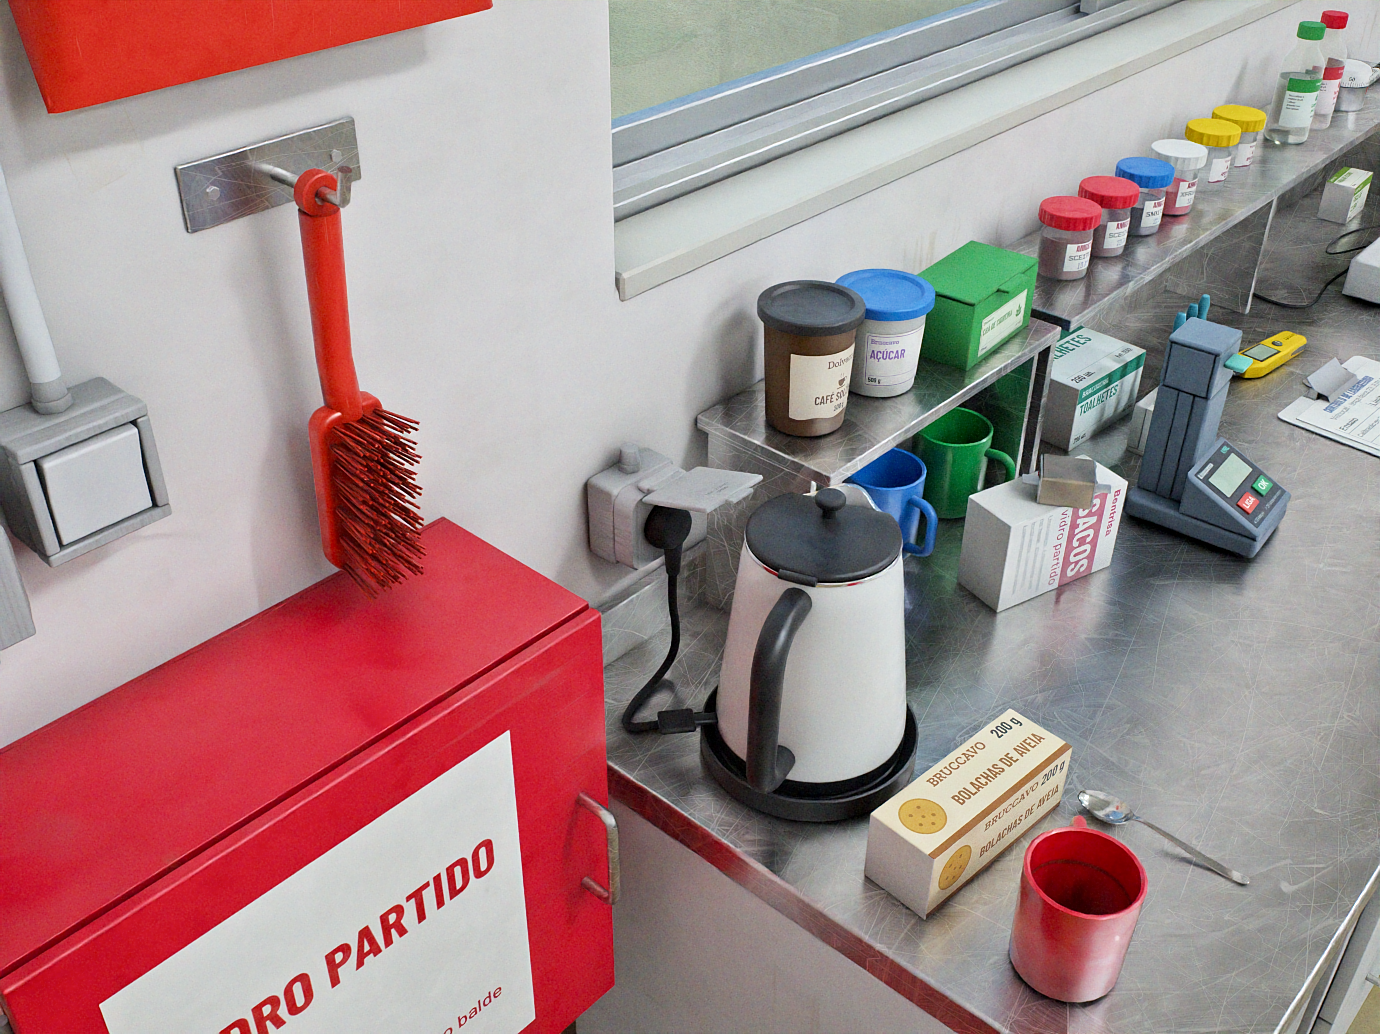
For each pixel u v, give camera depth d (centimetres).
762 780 100.2
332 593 94.4
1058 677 122.7
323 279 80.2
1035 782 103.7
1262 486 140.0
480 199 93.5
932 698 120.3
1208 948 98.1
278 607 93.2
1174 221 160.0
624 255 110.1
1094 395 153.9
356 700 85.3
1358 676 123.0
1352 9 211.0
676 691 120.9
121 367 78.1
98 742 82.0
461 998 98.2
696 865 110.5
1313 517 144.4
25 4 62.7
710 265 115.2
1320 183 226.8
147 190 75.2
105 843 75.4
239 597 90.9
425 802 86.5
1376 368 171.7
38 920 70.9
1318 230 210.7
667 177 119.3
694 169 121.6
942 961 97.1
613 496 111.6
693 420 121.9
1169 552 139.0
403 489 88.8
